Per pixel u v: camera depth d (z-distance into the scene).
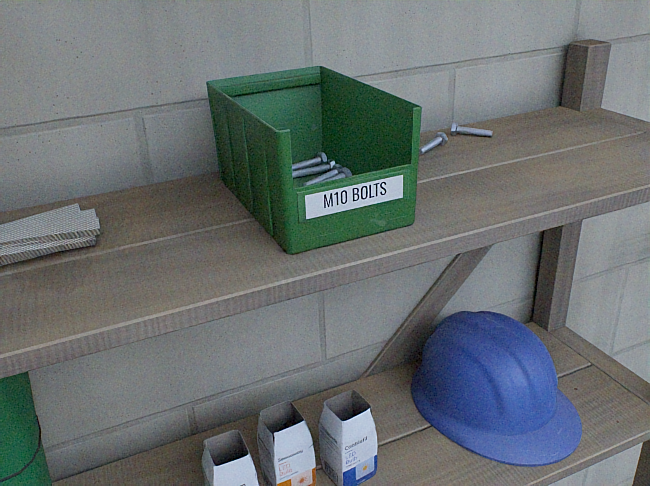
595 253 1.256
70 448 0.931
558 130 0.928
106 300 0.557
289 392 1.066
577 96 1.011
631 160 0.807
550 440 0.934
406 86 0.924
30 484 0.730
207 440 0.820
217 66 0.798
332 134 0.804
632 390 1.047
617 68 1.083
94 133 0.768
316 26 0.831
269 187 0.615
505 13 0.945
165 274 0.594
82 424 0.923
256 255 0.620
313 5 0.818
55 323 0.528
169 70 0.775
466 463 0.923
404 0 0.868
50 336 0.511
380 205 0.632
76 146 0.765
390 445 0.961
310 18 0.823
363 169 0.745
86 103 0.751
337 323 1.049
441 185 0.759
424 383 1.023
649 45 1.093
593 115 0.991
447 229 0.653
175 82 0.784
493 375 0.922
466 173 0.791
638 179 0.750
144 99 0.777
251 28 0.796
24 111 0.726
